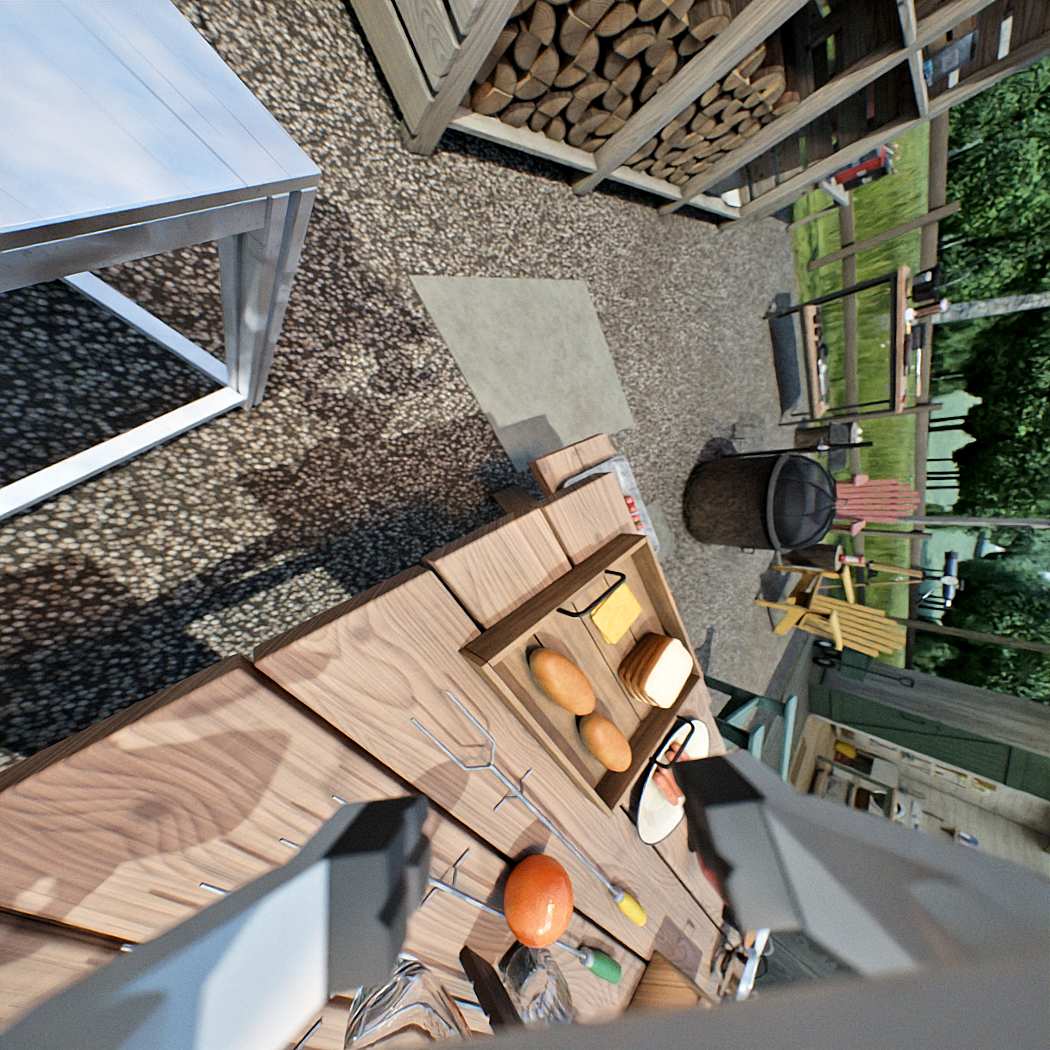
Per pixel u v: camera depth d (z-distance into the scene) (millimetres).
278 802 253
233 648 805
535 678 378
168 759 215
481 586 357
